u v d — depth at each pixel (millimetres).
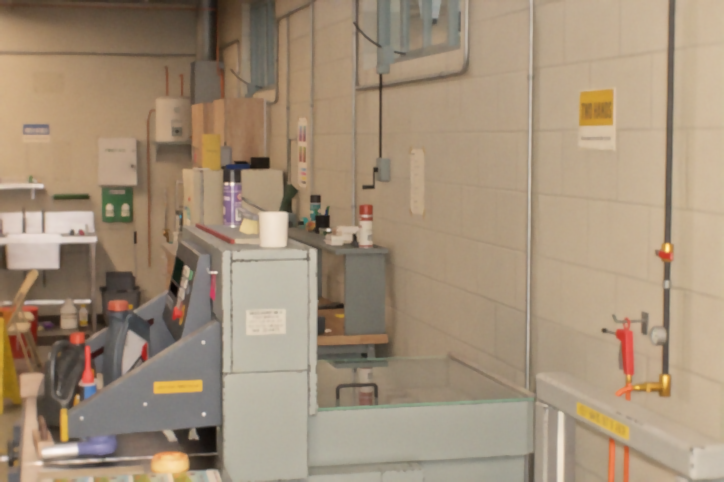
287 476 3665
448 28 5468
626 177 3633
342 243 6247
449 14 5459
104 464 3607
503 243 4622
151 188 12842
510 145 4535
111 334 4305
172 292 4238
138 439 3908
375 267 6073
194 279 3806
